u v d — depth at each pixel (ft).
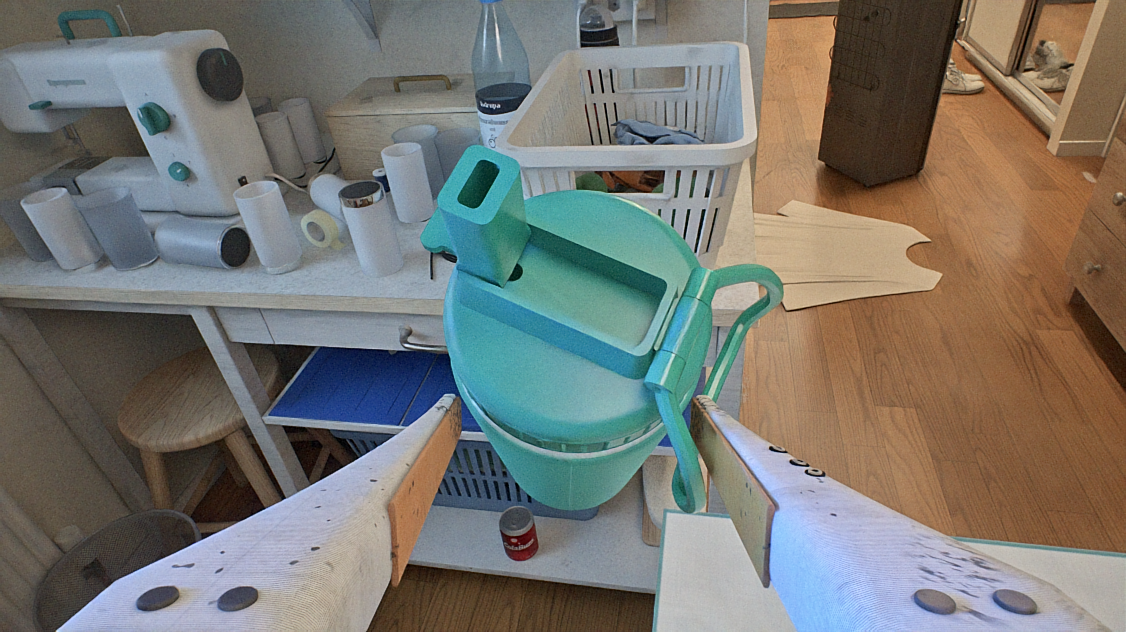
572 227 0.560
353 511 0.339
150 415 4.007
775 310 6.745
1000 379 5.668
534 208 0.567
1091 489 4.706
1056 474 4.835
